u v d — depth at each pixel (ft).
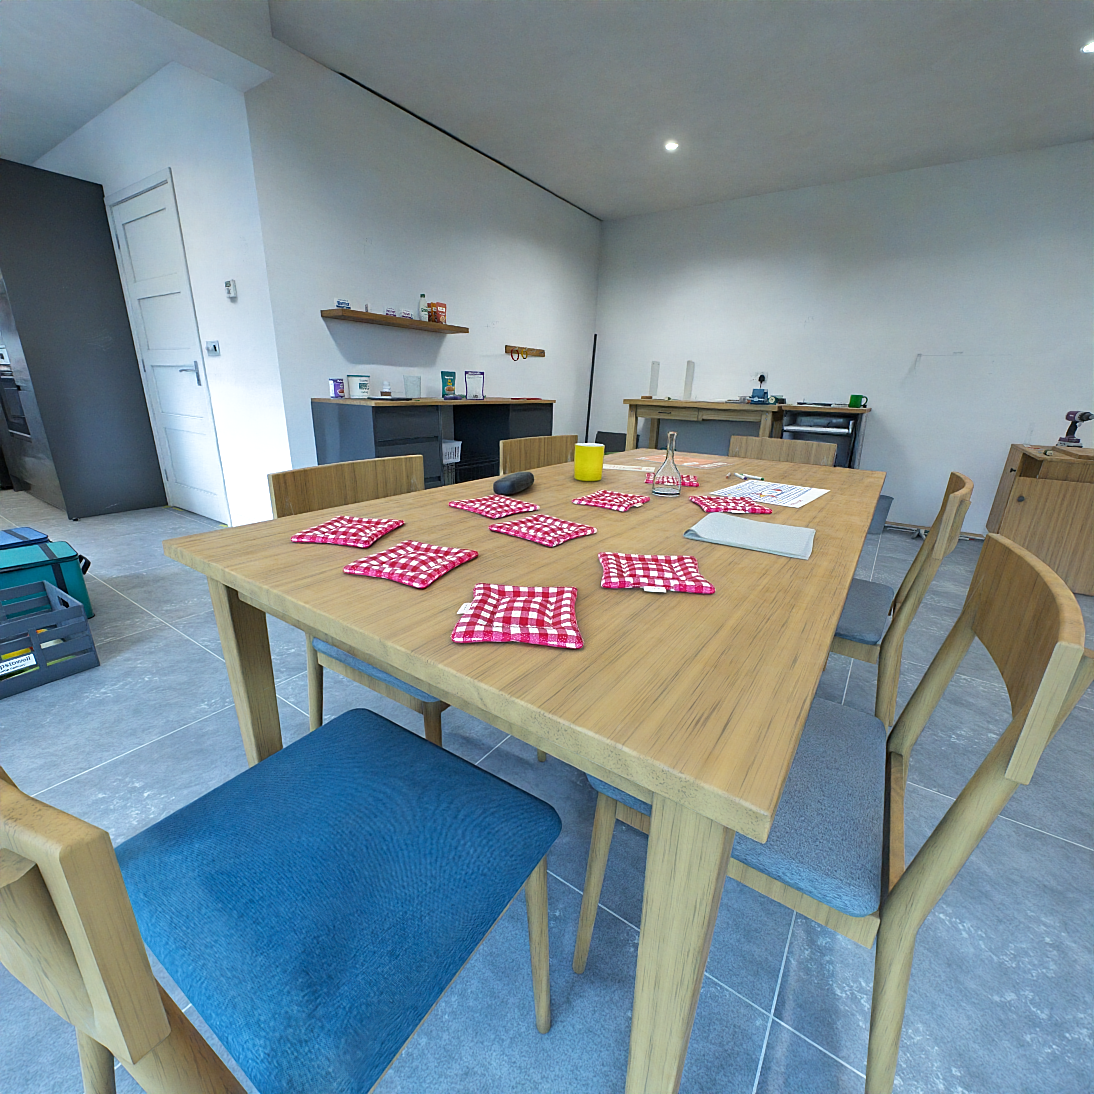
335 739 2.637
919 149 10.832
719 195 13.724
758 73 8.409
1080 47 7.561
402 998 1.549
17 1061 2.529
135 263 11.200
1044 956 3.147
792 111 9.515
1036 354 11.392
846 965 3.064
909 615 3.868
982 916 3.378
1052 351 11.240
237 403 10.073
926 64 8.053
